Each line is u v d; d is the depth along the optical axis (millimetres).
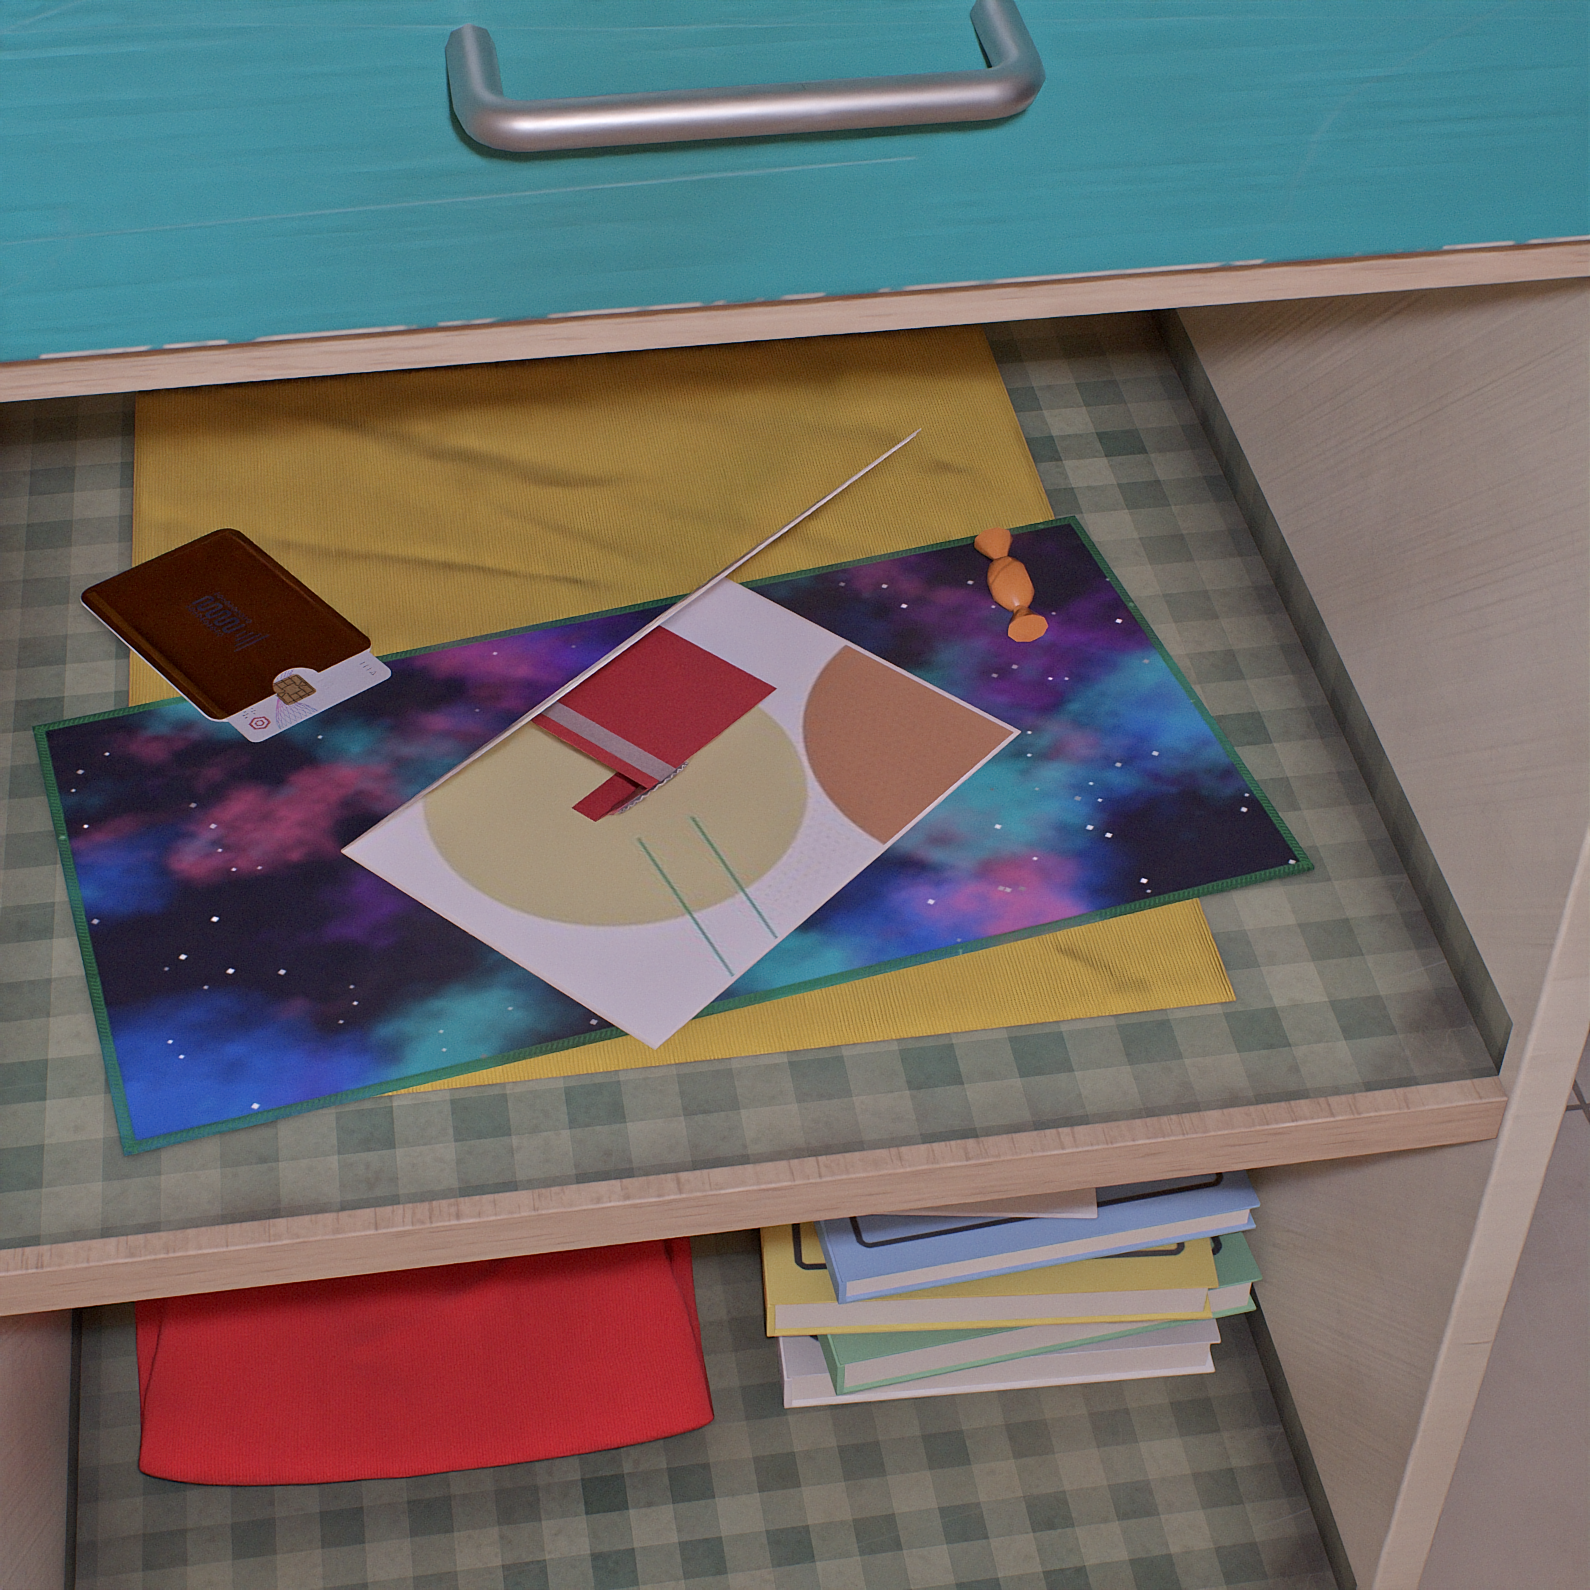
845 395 1040
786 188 531
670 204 530
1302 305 902
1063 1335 1051
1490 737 779
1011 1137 778
